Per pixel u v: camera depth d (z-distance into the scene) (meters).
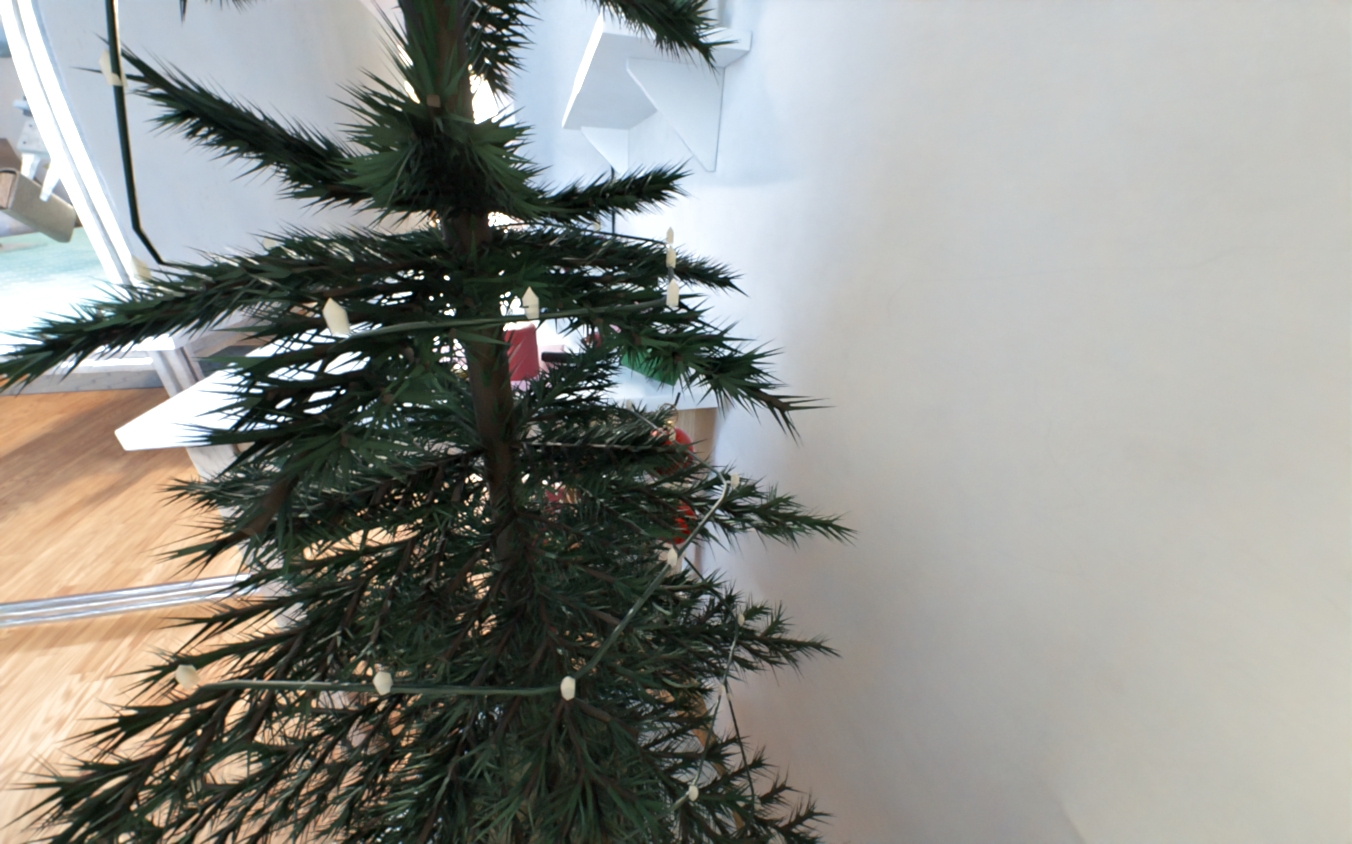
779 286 0.503
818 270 0.430
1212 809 0.191
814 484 0.464
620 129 1.236
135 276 0.140
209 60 0.820
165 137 0.720
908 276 0.326
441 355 0.105
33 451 1.726
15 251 1.332
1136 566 0.211
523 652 0.226
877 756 0.403
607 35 0.500
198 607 1.141
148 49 0.689
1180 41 0.184
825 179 0.411
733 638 0.294
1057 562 0.244
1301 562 0.164
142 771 0.119
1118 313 0.210
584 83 0.728
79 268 1.134
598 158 1.475
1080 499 0.231
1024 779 0.273
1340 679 0.155
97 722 0.896
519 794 0.122
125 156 0.120
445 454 0.195
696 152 0.642
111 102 0.622
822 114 0.410
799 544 0.503
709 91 0.613
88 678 0.972
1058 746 0.252
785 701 0.569
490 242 0.176
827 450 0.437
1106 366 0.216
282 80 1.052
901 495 0.348
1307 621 0.163
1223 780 0.188
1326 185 0.151
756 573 0.623
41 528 1.365
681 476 0.239
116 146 0.627
